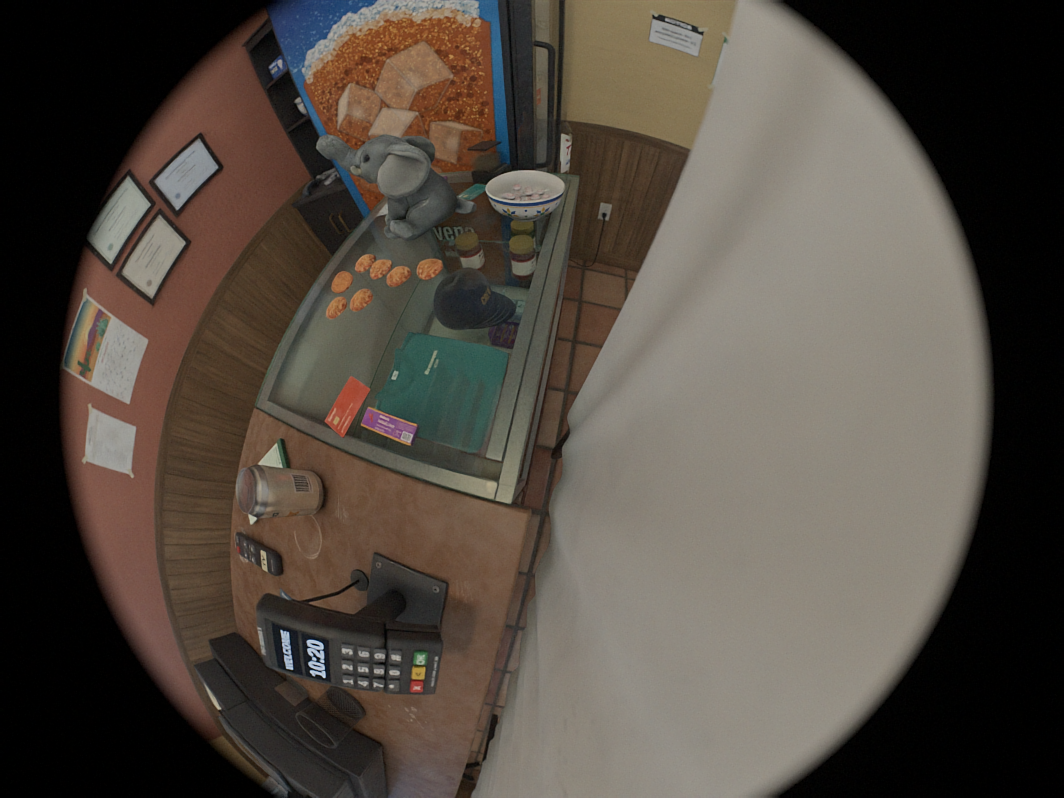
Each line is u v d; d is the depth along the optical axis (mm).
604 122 693
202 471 514
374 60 169
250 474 164
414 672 120
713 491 55
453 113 368
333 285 377
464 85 292
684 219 85
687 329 79
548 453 1183
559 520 279
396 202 345
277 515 185
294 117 383
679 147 681
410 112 351
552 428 1222
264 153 394
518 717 144
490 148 407
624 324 179
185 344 400
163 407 305
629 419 144
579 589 150
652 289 130
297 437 298
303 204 743
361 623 128
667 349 95
